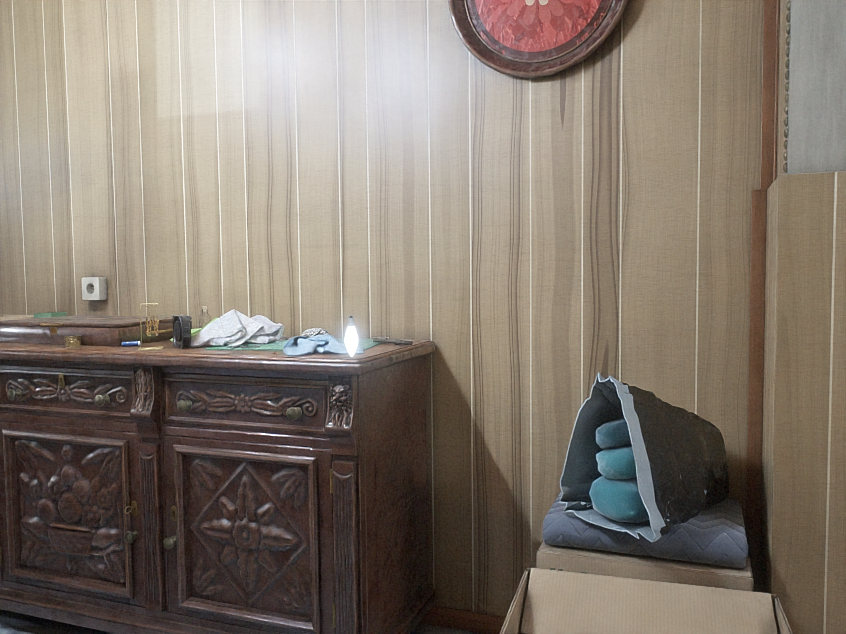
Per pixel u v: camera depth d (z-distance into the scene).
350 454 1.793
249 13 2.383
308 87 2.323
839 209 1.542
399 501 2.021
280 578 1.917
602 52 1.993
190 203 2.515
